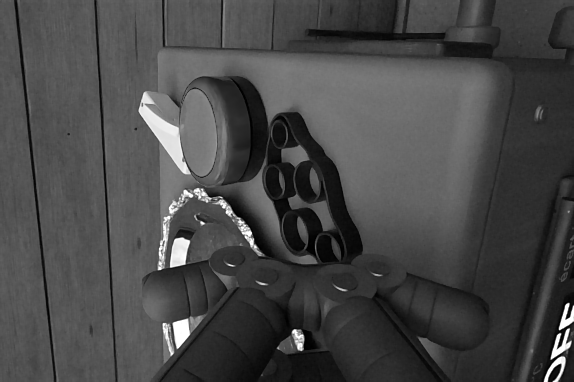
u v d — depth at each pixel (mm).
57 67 688
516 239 224
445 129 184
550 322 261
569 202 216
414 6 988
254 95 310
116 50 727
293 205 291
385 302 141
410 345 116
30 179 711
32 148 703
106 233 802
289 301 140
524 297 248
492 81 171
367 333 120
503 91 172
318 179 244
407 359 110
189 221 443
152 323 906
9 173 693
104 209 788
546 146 214
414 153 199
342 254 235
